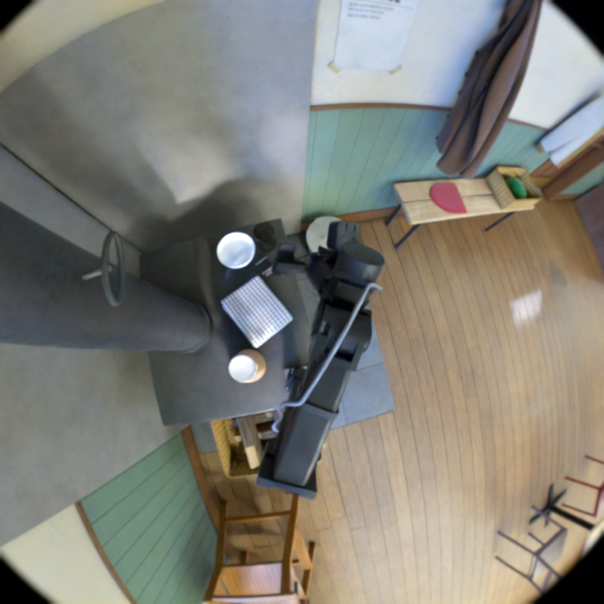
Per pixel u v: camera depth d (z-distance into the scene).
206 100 0.528
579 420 1.223
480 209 1.141
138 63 0.354
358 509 1.183
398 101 0.668
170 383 0.719
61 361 0.535
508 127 0.772
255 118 0.637
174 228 1.112
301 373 0.594
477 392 1.342
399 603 0.918
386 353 1.410
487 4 0.251
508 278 1.523
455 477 1.208
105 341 0.312
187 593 0.530
